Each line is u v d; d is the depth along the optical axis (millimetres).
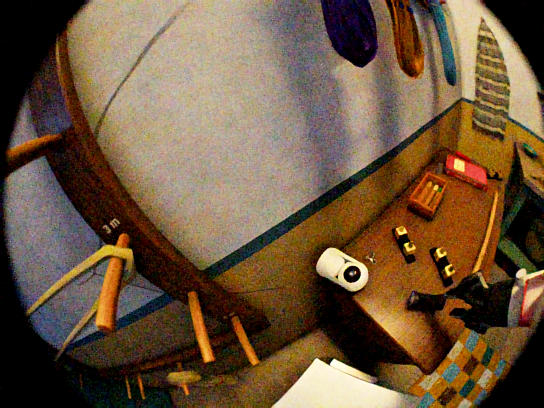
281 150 265
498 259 603
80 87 71
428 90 416
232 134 218
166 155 185
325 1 111
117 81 104
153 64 121
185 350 380
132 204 169
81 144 89
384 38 236
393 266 405
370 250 467
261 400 587
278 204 311
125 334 250
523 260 320
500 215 310
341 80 251
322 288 599
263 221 312
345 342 790
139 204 189
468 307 217
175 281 229
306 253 428
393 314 313
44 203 79
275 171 277
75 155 88
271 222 323
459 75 607
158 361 338
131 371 277
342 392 246
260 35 161
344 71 244
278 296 469
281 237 355
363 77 267
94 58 64
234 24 138
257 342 609
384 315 321
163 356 357
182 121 177
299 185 315
